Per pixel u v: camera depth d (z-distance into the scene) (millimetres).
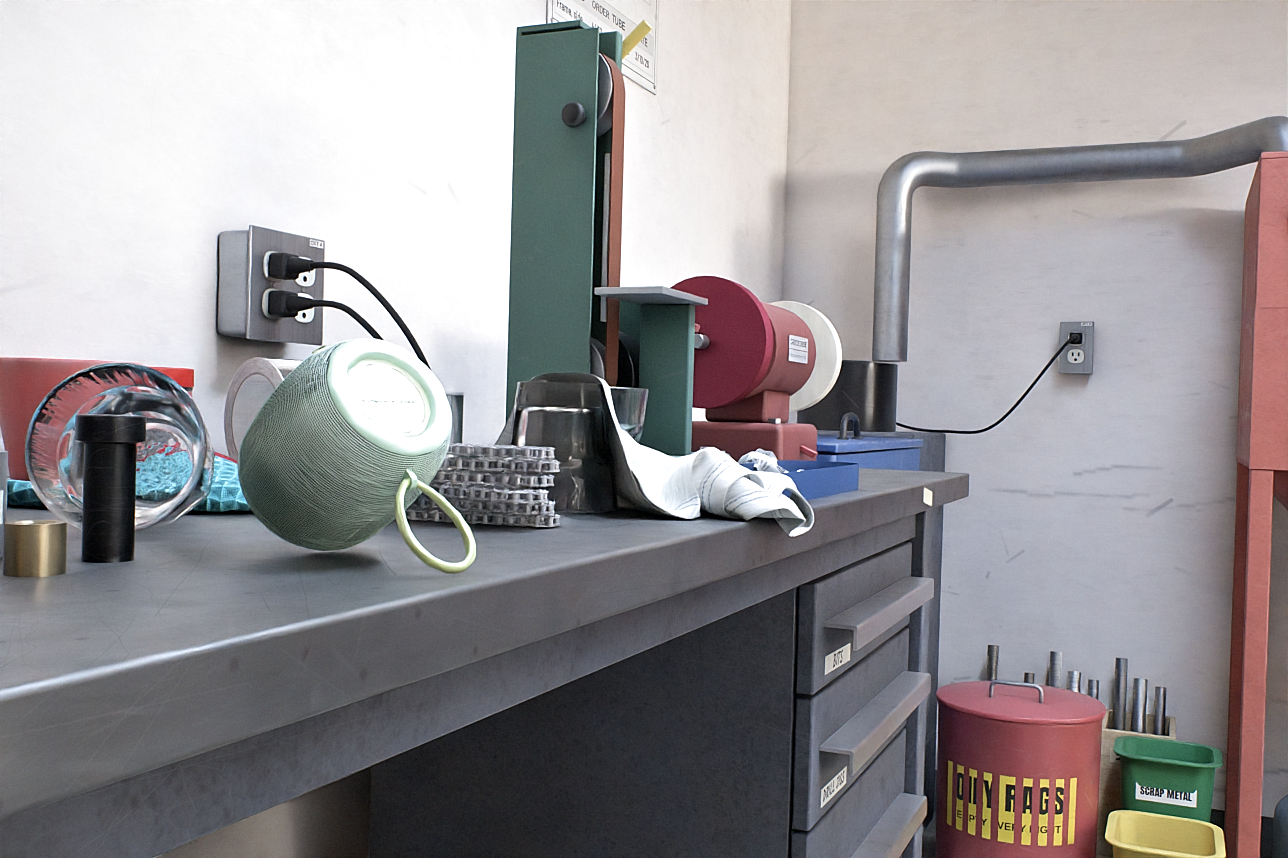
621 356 1134
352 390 523
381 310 1520
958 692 2353
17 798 292
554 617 544
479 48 1710
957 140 2873
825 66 3001
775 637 1166
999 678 2837
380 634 425
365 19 1472
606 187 1093
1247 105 2627
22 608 398
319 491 521
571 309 1094
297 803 1403
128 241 1152
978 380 2855
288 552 565
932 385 2898
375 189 1501
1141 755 2459
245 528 665
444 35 1629
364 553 569
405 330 1211
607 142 1126
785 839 1163
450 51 1643
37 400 902
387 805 1346
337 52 1425
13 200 1037
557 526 727
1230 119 2641
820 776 1187
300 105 1369
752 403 1471
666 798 1212
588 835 1247
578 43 1091
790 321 1511
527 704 1275
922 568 1569
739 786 1181
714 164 2577
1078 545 2767
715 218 2593
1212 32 2654
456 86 1659
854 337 2973
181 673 340
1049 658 2792
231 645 358
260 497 537
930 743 2786
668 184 2351
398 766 1340
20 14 1038
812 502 991
